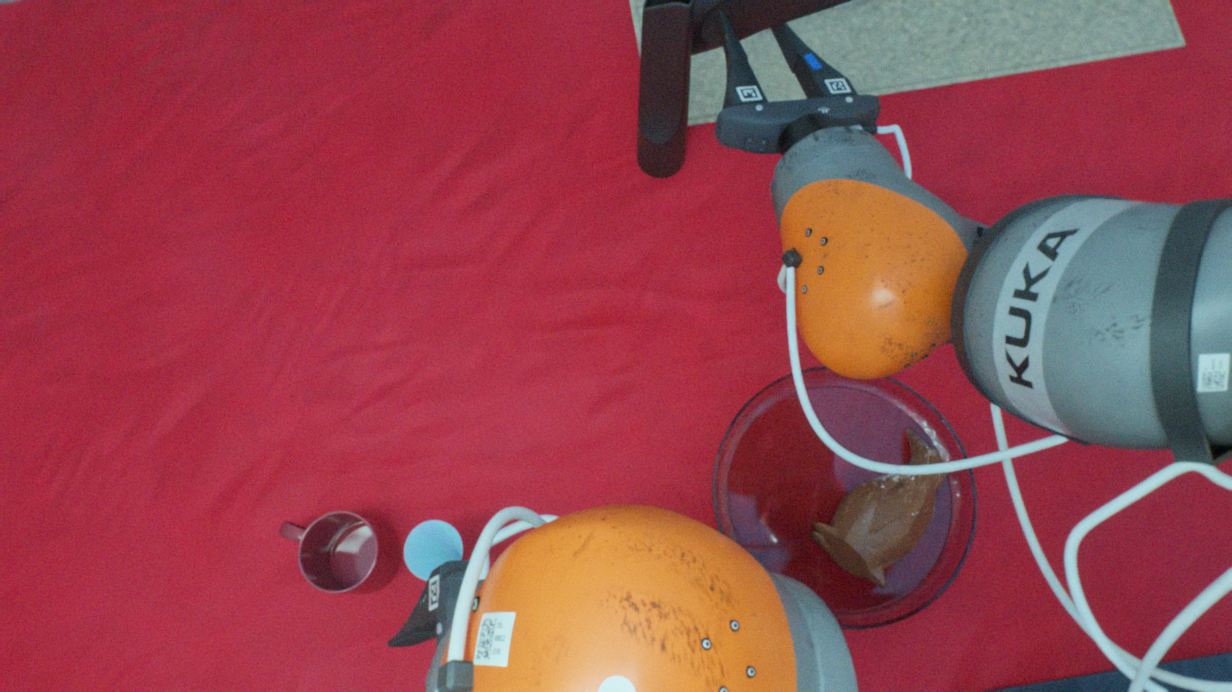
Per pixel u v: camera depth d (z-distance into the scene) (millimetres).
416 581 1020
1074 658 976
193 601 1022
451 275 1118
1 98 1206
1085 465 1030
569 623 299
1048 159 1133
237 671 1000
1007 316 509
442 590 533
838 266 648
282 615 1015
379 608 1013
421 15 1220
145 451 1071
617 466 1047
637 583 304
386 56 1205
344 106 1187
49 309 1123
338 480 1054
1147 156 1130
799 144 738
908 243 637
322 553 1003
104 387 1094
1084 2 1187
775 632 339
